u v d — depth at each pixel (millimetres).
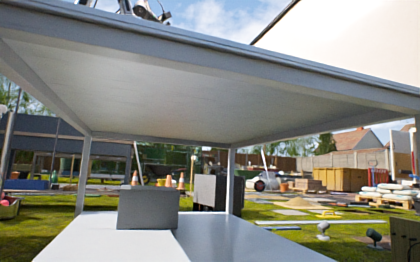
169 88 679
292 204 4296
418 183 7750
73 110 1017
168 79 612
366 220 3158
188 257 826
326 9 1104
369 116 799
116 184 7233
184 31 421
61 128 2748
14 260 1268
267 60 481
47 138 2703
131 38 400
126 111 985
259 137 1484
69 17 372
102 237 999
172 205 1233
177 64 434
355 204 4783
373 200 6386
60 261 728
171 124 1215
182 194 6135
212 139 1689
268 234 1206
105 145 2879
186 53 429
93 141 2844
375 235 1849
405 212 4164
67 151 2747
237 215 2875
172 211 1229
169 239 1029
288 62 489
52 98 754
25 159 11232
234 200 2872
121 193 1162
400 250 1462
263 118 979
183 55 427
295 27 1318
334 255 1605
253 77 474
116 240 970
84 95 789
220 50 452
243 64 465
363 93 563
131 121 1192
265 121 1032
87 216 1392
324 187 7912
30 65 566
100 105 909
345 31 988
